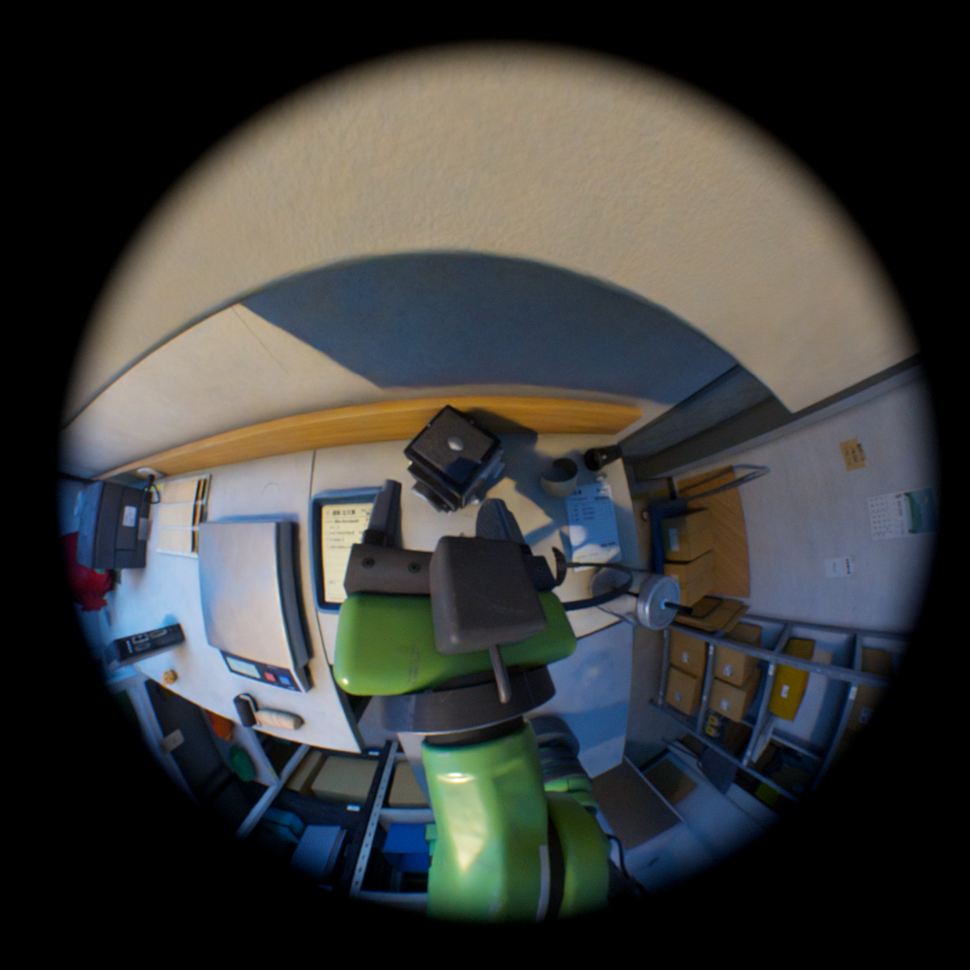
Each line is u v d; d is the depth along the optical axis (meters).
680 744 0.797
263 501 0.252
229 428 0.192
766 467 0.697
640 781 0.402
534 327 0.182
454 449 0.197
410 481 0.318
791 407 0.074
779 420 0.439
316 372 0.177
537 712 0.257
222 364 0.102
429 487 0.216
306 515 0.269
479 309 0.156
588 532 0.348
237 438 0.188
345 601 0.053
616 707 0.275
